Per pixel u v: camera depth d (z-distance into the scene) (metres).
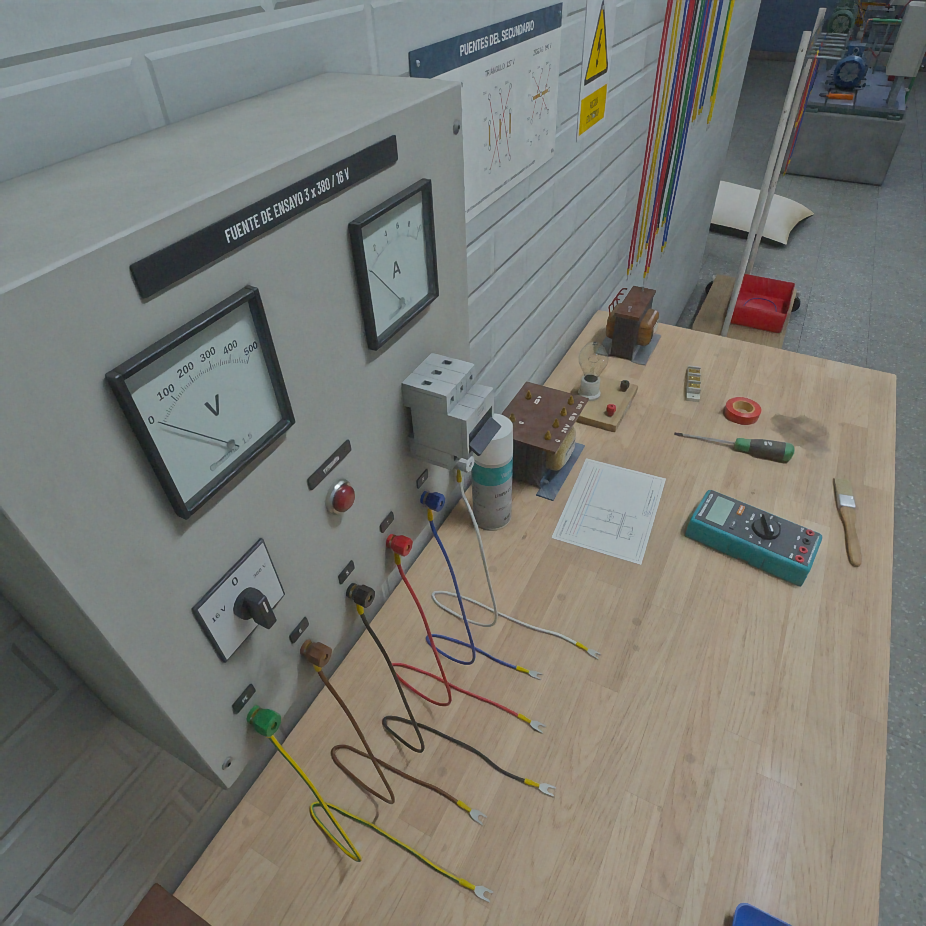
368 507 0.537
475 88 0.728
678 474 1.109
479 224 0.848
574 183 1.141
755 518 0.969
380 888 0.656
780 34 7.836
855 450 1.139
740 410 1.238
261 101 0.440
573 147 1.081
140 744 0.554
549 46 0.871
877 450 1.137
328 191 0.370
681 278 2.796
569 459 1.143
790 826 0.684
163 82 0.391
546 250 1.115
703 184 2.561
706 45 1.665
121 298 0.273
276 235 0.346
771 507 1.042
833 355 2.869
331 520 0.489
